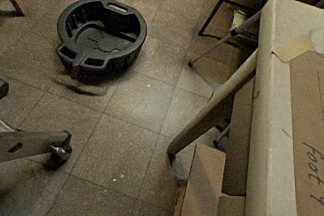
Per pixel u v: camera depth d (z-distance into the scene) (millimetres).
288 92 170
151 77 1060
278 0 238
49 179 751
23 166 757
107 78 1008
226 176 252
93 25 1140
